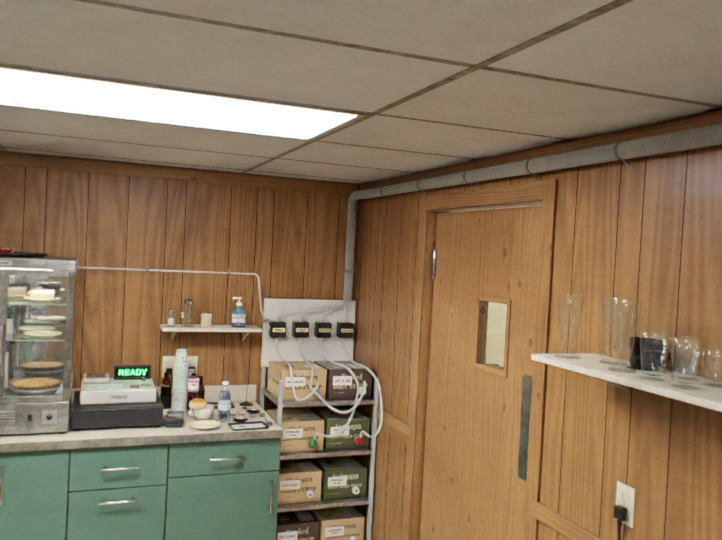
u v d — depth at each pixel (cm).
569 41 132.5
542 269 247.1
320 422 376.0
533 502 246.6
